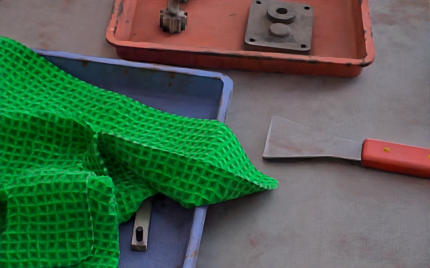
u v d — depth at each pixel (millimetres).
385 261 747
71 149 812
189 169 744
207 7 1015
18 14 989
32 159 802
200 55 917
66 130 804
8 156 798
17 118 798
